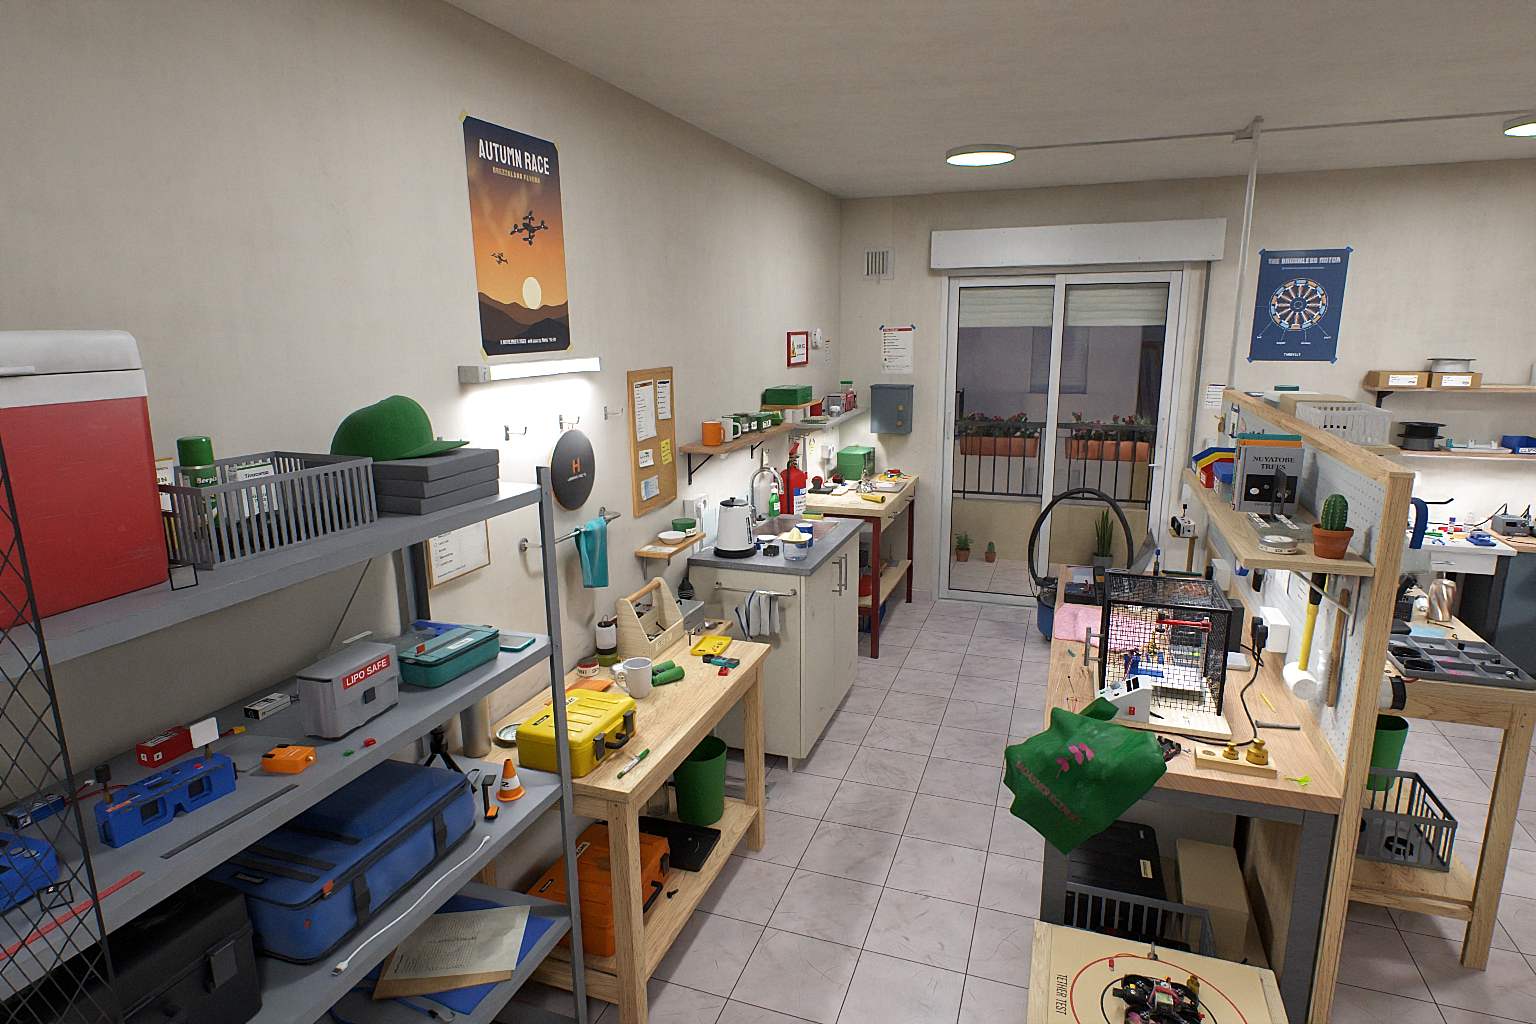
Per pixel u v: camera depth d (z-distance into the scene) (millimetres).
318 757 1398
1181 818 2620
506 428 2358
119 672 1430
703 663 2768
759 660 2822
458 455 1682
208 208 1524
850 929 2639
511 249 2331
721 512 3487
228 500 1238
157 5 1420
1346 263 4563
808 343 4935
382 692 1541
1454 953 2513
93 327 1359
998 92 2905
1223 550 3304
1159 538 5170
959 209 5159
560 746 1954
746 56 2485
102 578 1086
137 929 1200
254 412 1635
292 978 1392
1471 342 4452
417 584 2039
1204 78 2762
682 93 2876
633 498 3065
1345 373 4669
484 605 2321
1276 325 4729
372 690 1508
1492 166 4275
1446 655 2498
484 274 2233
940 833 3129
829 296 5281
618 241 2863
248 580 1184
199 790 1265
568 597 2712
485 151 2207
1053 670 2435
